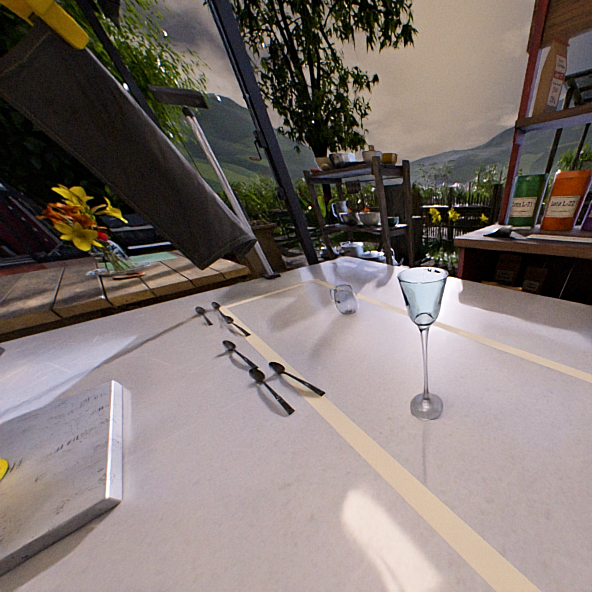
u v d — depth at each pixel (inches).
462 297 27.07
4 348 21.52
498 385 14.55
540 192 34.22
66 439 11.71
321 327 22.26
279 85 206.25
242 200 290.78
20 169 106.36
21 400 15.34
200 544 8.37
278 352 18.88
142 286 36.12
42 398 15.42
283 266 145.76
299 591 7.25
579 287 42.05
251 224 124.86
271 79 228.22
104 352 20.10
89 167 8.58
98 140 8.27
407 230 71.17
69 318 32.22
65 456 10.89
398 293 29.13
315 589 7.27
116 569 7.89
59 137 7.95
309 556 7.95
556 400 13.31
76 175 116.92
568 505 8.89
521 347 17.95
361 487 9.78
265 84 268.12
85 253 84.55
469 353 17.58
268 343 20.16
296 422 12.81
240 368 17.26
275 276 37.55
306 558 7.91
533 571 7.40
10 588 7.61
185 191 9.64
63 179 117.15
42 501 9.23
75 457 10.82
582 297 42.65
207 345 20.33
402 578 7.39
